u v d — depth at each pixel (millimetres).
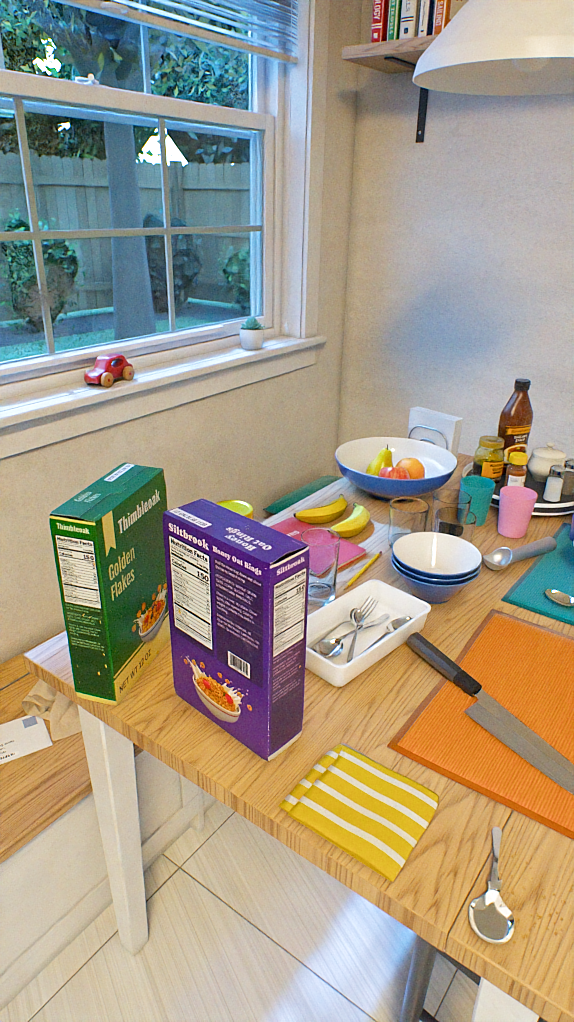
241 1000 1267
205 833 1599
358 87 1946
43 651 1027
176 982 1294
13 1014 1239
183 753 844
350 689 960
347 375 2306
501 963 618
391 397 2231
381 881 690
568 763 829
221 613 798
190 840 1580
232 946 1358
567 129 1668
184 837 1588
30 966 1222
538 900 674
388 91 1899
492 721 890
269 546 743
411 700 941
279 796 786
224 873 1505
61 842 1206
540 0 785
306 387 2165
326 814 754
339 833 731
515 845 732
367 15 1863
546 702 939
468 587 1220
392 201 2001
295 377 2099
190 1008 1253
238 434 1945
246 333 1858
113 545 842
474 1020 739
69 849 1229
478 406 2057
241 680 814
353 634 1078
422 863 710
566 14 775
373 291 2139
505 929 645
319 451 2343
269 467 2120
